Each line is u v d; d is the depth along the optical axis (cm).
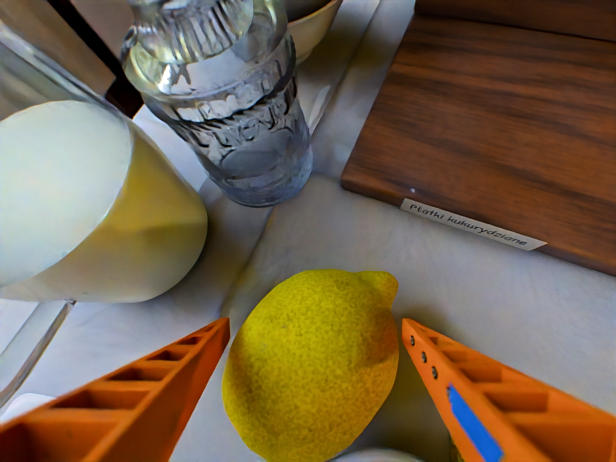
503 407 7.0
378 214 19.3
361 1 27.5
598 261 15.4
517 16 21.0
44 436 6.1
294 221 19.8
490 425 6.1
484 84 20.2
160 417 6.9
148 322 18.4
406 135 19.4
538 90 19.5
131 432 5.8
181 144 23.6
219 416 15.9
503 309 16.2
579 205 16.3
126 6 92.4
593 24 19.7
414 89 20.8
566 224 16.0
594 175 16.9
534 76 20.0
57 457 6.1
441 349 9.2
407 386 15.4
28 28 77.1
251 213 20.4
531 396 6.9
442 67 21.3
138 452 6.0
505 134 18.6
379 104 20.7
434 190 17.7
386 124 20.0
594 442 5.9
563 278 16.5
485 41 21.7
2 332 19.3
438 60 21.5
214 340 10.6
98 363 17.8
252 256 19.2
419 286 17.2
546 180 17.1
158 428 6.8
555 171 17.2
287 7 17.6
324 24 20.4
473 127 19.0
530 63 20.4
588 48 20.3
